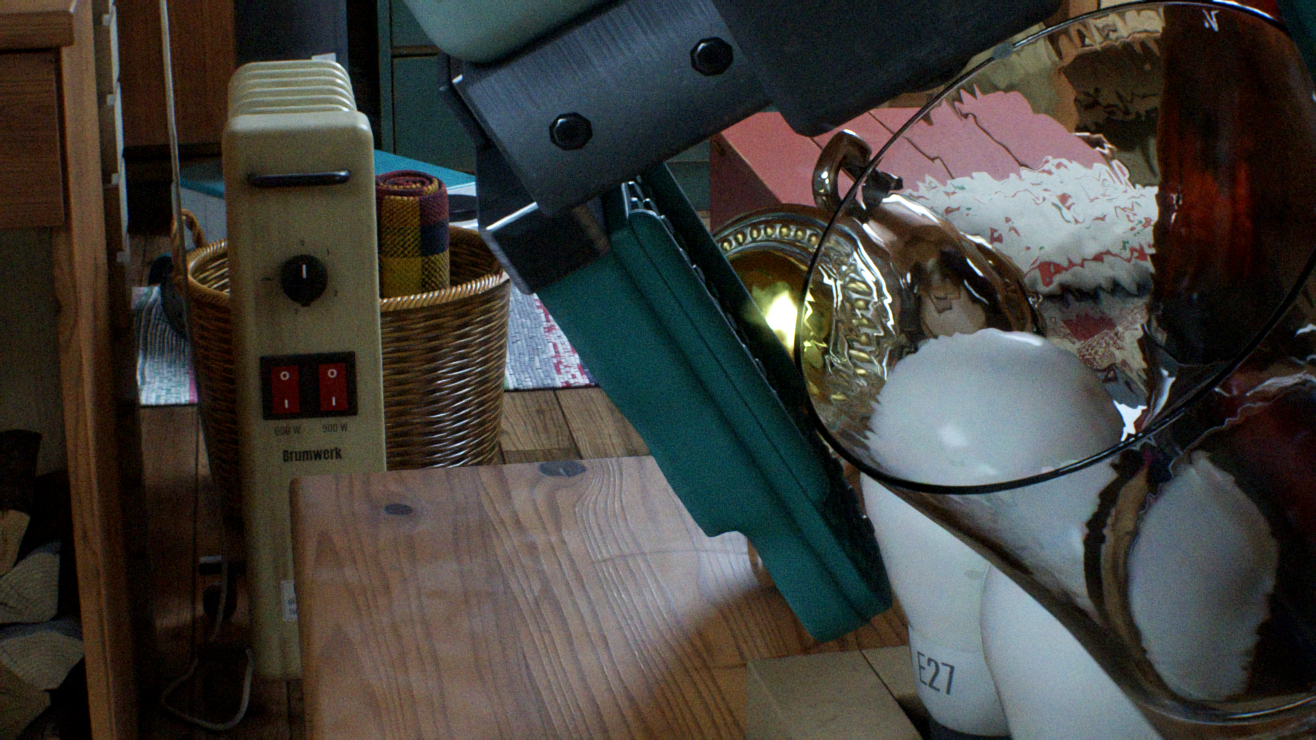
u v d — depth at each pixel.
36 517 2.265
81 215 2.099
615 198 0.317
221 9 4.178
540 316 3.828
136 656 2.538
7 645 2.155
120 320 2.457
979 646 0.561
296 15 3.639
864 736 0.579
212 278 3.105
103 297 2.342
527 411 3.427
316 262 2.293
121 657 2.298
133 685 2.453
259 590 2.390
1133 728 0.472
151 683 2.570
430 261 3.037
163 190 4.630
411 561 0.752
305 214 2.292
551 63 0.287
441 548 0.761
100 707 2.118
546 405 3.450
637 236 0.312
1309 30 0.306
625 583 0.735
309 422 2.349
